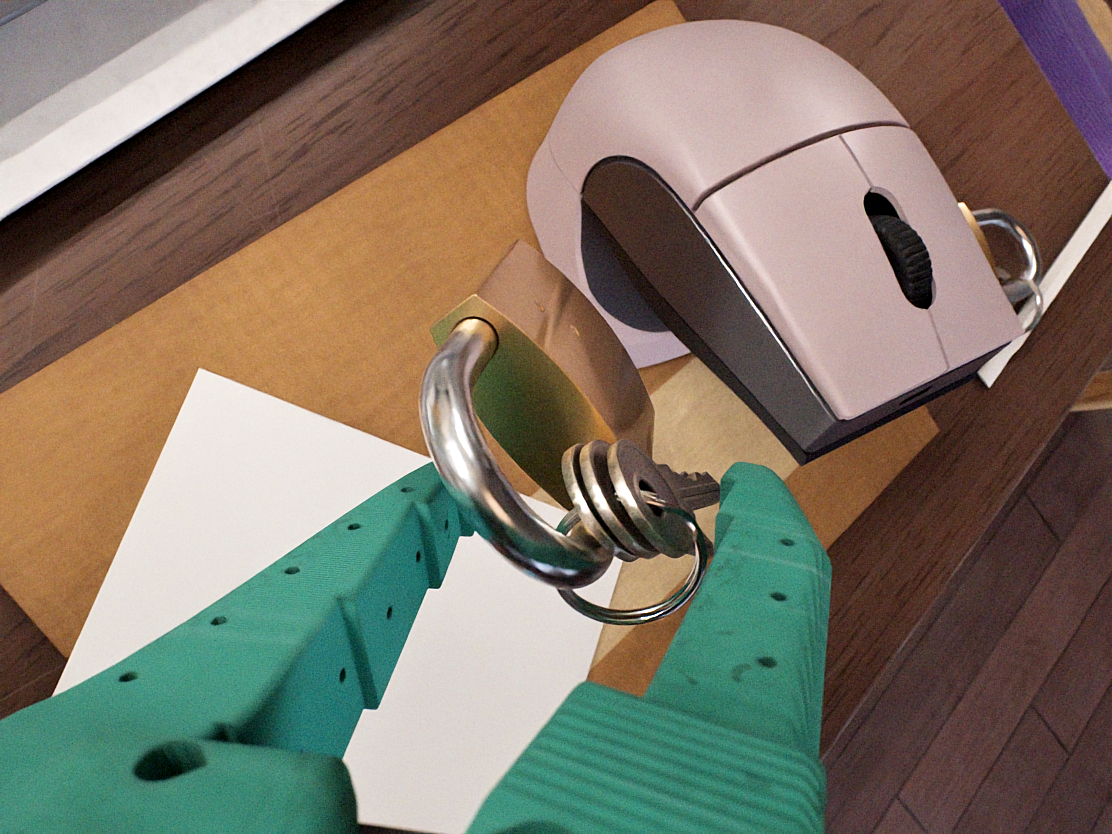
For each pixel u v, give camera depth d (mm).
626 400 130
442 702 206
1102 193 327
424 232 217
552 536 92
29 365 184
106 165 194
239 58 196
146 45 188
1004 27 316
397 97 222
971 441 291
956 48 305
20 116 177
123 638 181
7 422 178
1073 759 1398
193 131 202
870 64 288
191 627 84
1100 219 317
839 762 1216
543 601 218
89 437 184
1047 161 319
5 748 64
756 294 163
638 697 59
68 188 191
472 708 209
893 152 173
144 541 184
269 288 201
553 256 224
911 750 1269
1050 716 1387
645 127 173
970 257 175
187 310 194
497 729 211
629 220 189
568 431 116
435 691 206
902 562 274
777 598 85
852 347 159
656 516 101
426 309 216
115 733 56
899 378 161
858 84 182
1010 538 1387
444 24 229
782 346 164
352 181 216
